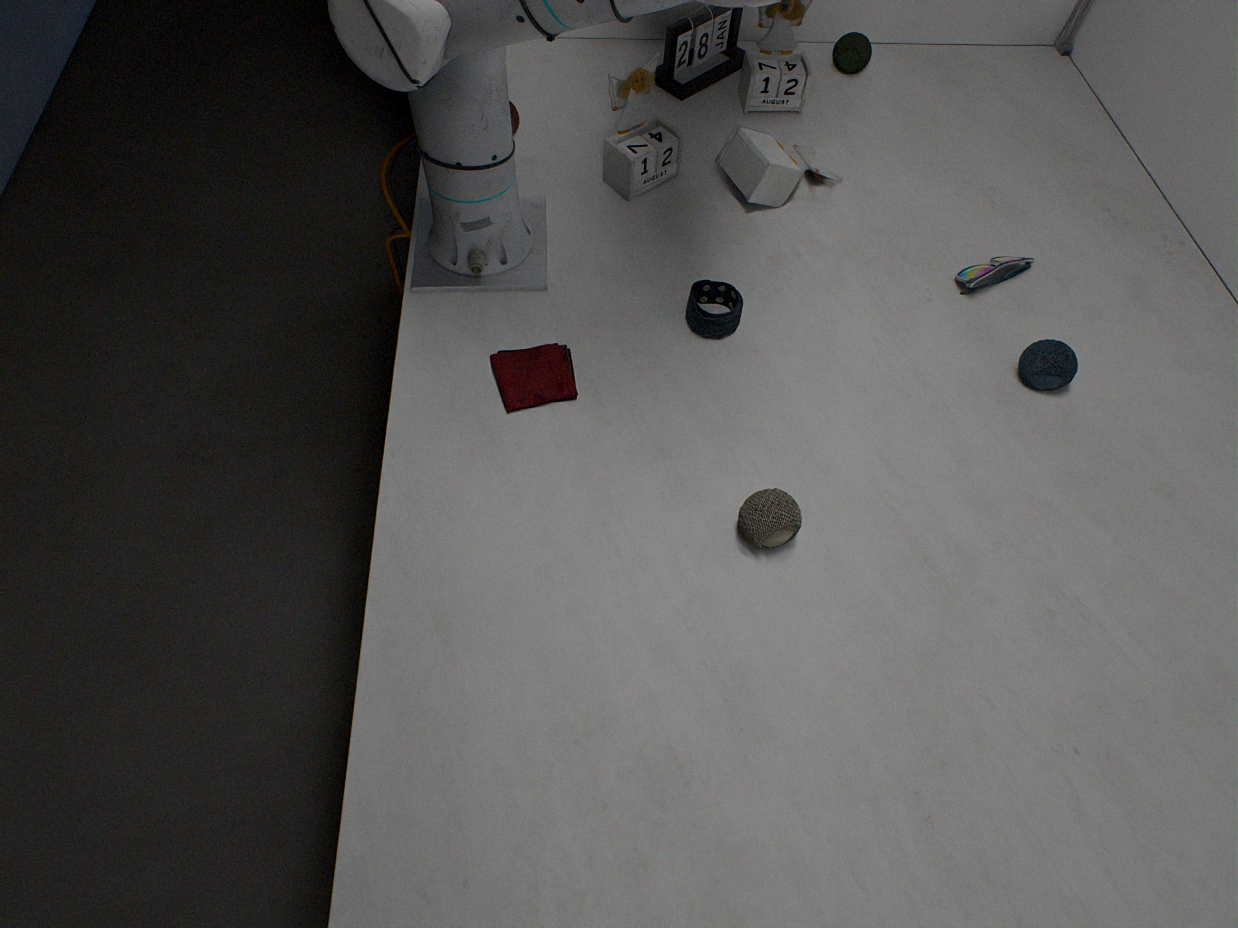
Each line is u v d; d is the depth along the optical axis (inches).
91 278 77.64
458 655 30.86
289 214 84.50
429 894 26.26
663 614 32.35
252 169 88.21
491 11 26.14
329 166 89.29
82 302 75.85
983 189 49.33
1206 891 27.83
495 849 27.14
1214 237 46.34
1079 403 40.03
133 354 72.75
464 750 28.89
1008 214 48.11
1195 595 34.31
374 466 67.69
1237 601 34.28
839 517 35.42
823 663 31.59
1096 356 41.93
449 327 40.22
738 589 33.17
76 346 72.85
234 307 76.70
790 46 50.50
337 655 58.42
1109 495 36.98
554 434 36.96
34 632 57.94
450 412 37.29
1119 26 53.66
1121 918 27.17
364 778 28.14
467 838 27.27
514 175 39.10
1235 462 38.53
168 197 84.81
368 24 28.17
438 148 35.48
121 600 59.68
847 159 50.15
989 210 48.21
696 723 29.97
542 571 33.07
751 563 33.88
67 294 76.29
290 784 53.29
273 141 91.17
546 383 38.17
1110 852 28.31
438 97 33.32
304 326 75.90
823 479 36.49
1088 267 45.86
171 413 69.39
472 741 29.09
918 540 35.00
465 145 35.19
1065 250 46.57
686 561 33.75
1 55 86.02
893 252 45.50
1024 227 47.52
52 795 52.07
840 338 41.47
